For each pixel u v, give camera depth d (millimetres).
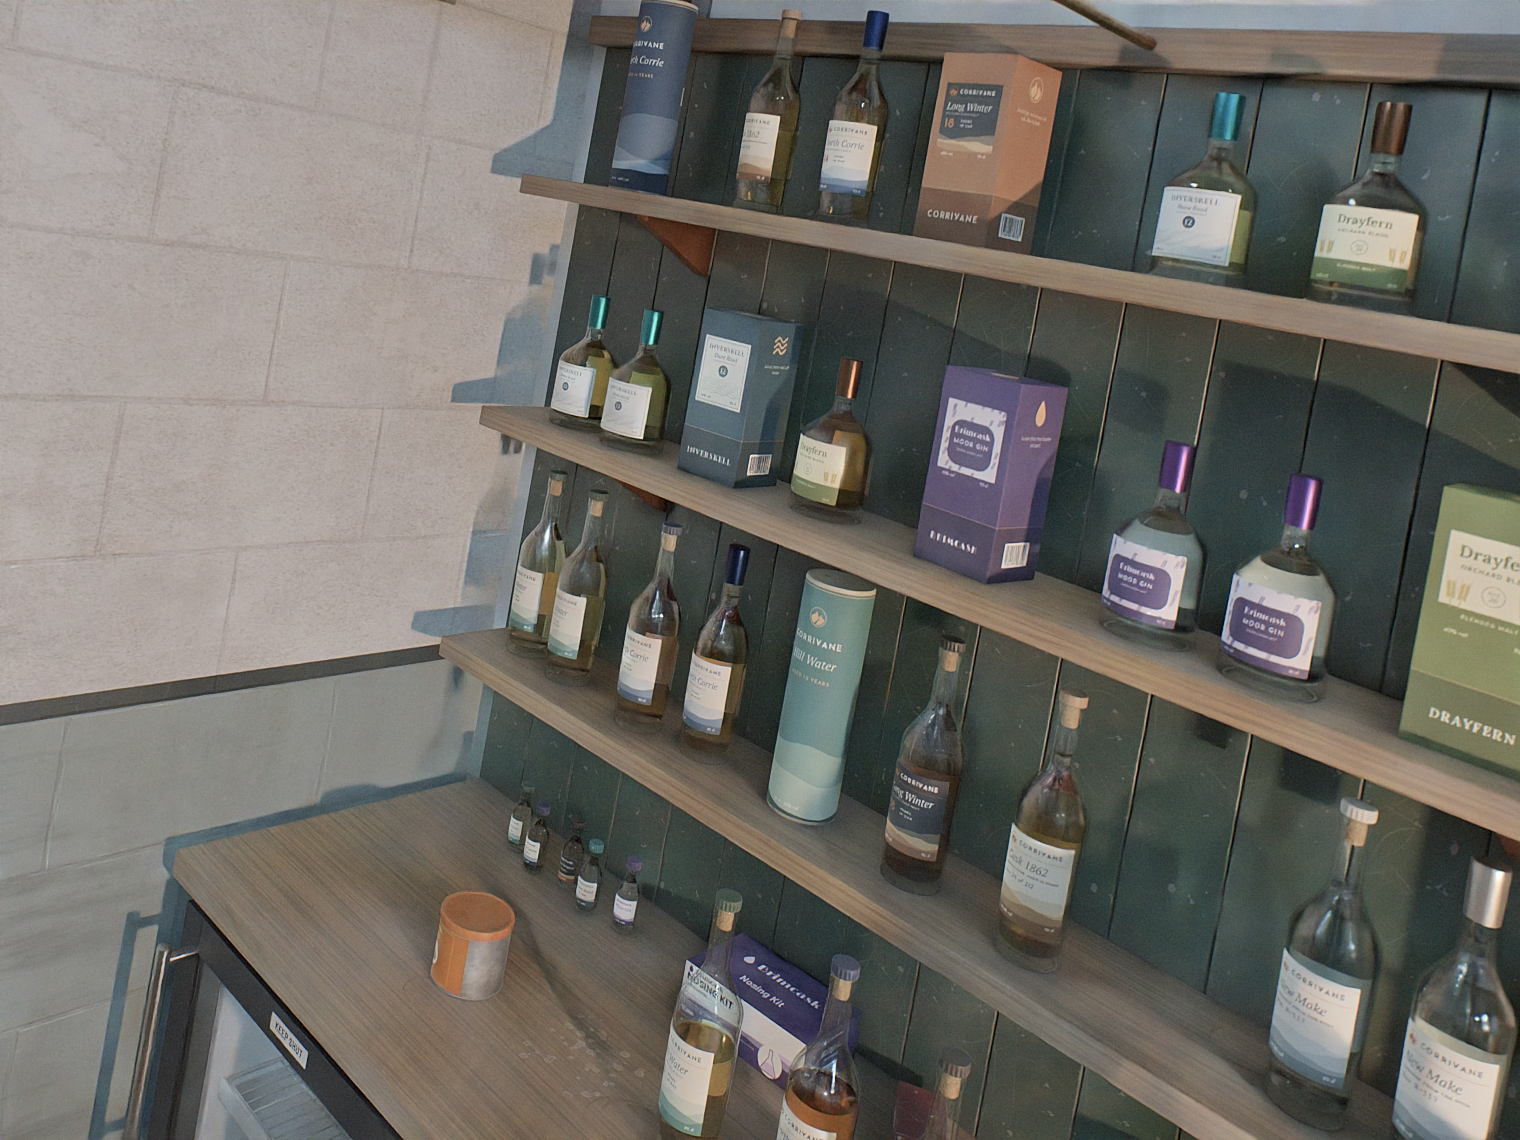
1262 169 1459
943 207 1575
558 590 1977
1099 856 1500
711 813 1649
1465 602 1148
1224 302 1271
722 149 2047
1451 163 1327
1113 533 1532
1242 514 1432
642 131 1985
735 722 1898
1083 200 1607
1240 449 1441
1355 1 1427
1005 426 1480
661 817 1977
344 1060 1543
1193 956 1415
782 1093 1586
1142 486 1514
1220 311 1273
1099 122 1604
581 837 2093
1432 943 1262
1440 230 1327
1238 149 1480
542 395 2311
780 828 1613
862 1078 1643
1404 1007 1272
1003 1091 1549
